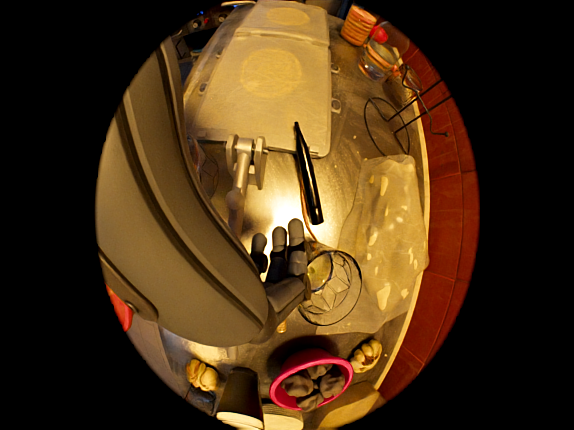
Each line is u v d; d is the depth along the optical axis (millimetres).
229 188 244
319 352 223
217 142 237
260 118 232
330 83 250
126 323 303
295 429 191
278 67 238
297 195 257
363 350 240
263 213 250
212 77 223
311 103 243
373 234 220
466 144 149
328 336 257
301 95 242
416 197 198
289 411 207
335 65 264
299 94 241
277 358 243
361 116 280
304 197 252
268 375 239
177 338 218
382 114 279
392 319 278
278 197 254
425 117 278
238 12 254
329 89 249
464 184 169
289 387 164
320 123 244
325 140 243
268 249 249
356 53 292
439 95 201
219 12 316
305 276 76
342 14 586
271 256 102
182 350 217
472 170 141
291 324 249
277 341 245
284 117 236
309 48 249
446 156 222
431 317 207
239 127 227
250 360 237
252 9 239
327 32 260
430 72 203
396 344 280
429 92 236
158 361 910
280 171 255
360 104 281
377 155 280
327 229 262
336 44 285
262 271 101
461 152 169
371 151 279
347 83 280
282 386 197
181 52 511
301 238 93
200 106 219
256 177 190
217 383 198
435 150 260
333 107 263
